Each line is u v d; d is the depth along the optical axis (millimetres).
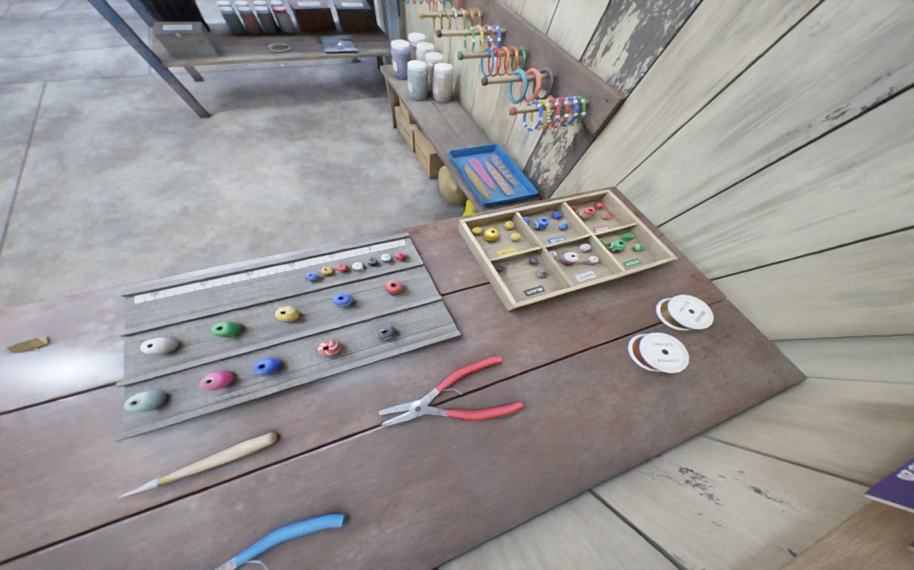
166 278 318
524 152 951
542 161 888
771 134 403
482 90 1031
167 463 238
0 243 1063
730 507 198
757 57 386
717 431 292
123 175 1276
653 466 269
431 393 280
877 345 369
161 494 228
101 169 1281
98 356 273
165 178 1290
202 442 248
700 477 235
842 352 381
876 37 301
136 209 1194
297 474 243
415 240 377
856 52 316
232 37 1416
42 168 1253
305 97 1695
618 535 204
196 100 1446
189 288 303
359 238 370
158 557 211
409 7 1295
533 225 402
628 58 535
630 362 321
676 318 332
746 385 321
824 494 185
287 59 1381
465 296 343
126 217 1170
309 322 298
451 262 365
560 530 225
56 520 215
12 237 1079
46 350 271
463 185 971
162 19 1305
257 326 290
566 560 197
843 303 406
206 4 2159
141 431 234
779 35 360
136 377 253
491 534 235
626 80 555
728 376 324
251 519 226
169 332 279
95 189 1224
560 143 786
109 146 1354
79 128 1394
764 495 199
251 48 1382
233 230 1188
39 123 1385
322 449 254
